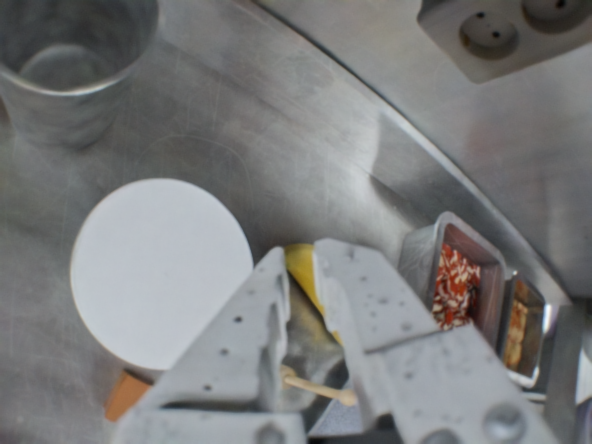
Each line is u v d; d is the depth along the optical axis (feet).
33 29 0.701
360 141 1.261
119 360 0.863
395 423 0.205
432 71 0.935
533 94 0.852
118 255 0.669
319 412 1.167
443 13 0.636
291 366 1.136
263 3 0.889
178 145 1.035
